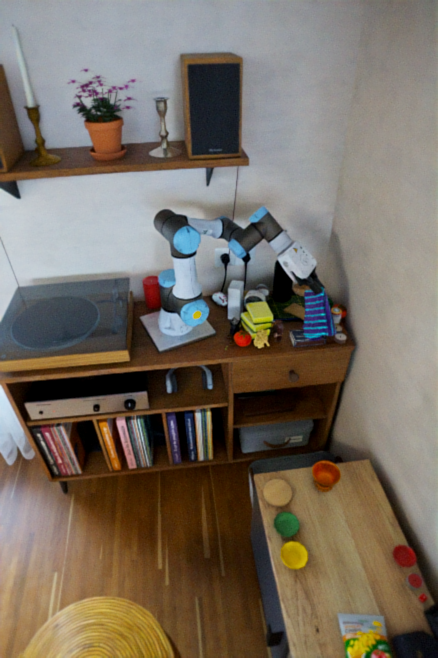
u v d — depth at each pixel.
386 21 1.034
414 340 1.074
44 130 1.238
